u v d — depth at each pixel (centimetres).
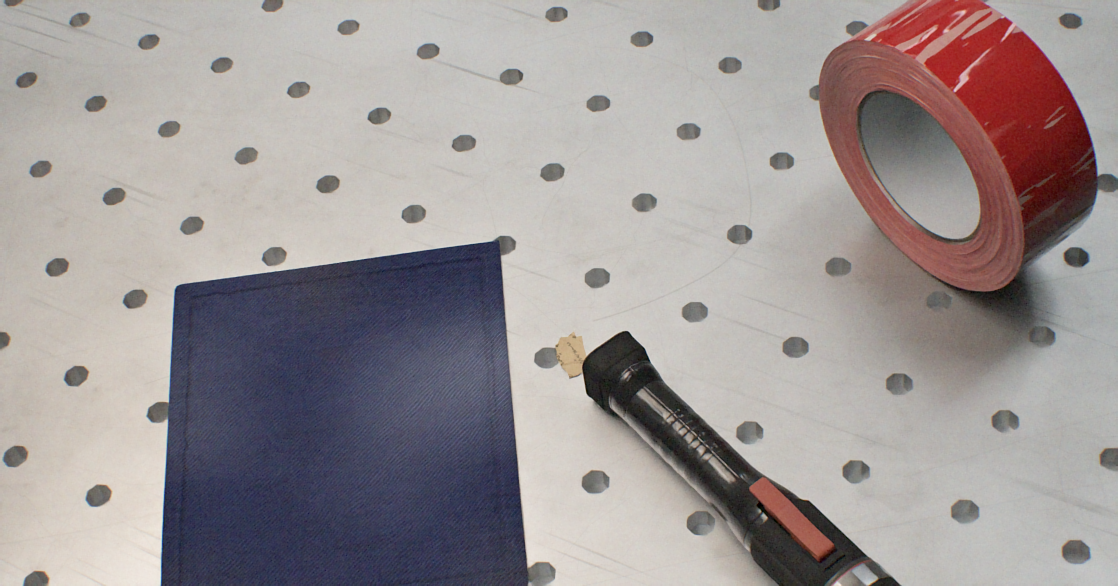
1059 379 82.7
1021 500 79.2
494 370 86.2
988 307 85.6
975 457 80.7
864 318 85.9
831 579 73.9
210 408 86.6
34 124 99.7
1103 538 77.5
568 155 94.0
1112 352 83.3
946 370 83.7
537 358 87.2
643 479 82.0
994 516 78.8
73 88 101.1
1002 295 85.9
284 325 89.2
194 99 99.5
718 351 85.7
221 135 97.6
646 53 97.8
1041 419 81.5
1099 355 83.2
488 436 84.1
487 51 99.2
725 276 88.3
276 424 85.7
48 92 101.2
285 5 103.2
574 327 87.4
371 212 93.1
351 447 84.5
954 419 82.1
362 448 84.4
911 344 84.8
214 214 94.2
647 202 92.5
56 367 89.3
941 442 81.4
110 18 104.3
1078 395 82.1
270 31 102.0
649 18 99.4
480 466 83.1
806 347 85.9
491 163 94.3
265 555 81.4
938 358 84.1
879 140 85.9
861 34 81.2
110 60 102.1
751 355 85.4
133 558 82.2
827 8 98.5
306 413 85.9
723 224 90.2
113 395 87.9
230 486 83.9
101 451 86.0
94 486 84.8
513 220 91.8
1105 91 92.9
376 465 83.7
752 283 87.9
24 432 87.1
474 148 95.0
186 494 83.8
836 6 98.6
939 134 87.3
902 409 82.7
